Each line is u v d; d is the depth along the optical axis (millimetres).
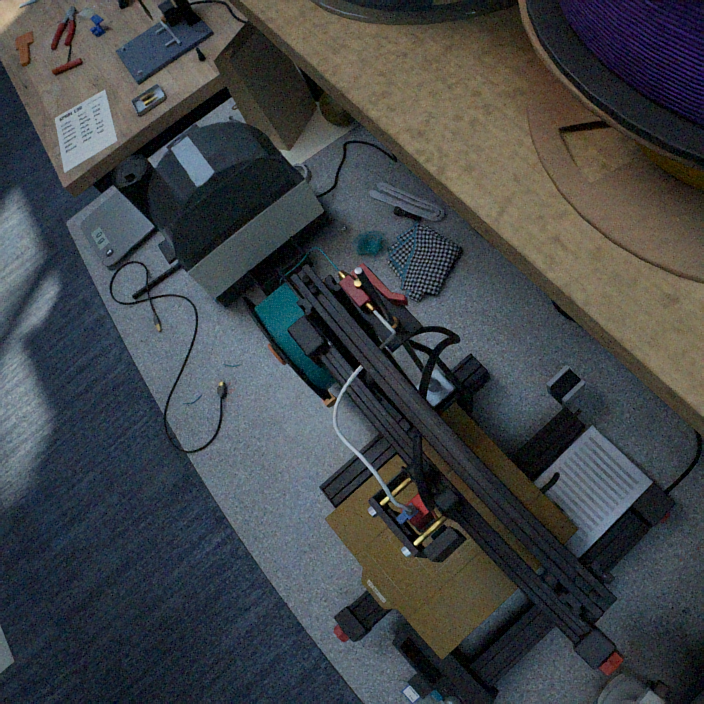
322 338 625
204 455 880
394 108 272
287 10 311
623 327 221
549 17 196
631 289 228
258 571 1510
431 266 1011
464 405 923
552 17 196
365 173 1129
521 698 730
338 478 822
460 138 263
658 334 220
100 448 1656
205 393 928
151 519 1563
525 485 748
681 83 162
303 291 487
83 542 1521
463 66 284
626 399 926
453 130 265
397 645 721
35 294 1914
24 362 1788
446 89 277
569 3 183
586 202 241
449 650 655
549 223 242
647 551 822
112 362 1792
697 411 207
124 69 1237
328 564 810
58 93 1211
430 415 439
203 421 906
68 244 2015
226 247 908
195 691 1352
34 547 1507
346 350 583
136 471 1627
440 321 988
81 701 1327
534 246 237
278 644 1421
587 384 938
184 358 956
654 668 747
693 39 147
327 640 760
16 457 1633
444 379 846
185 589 1476
